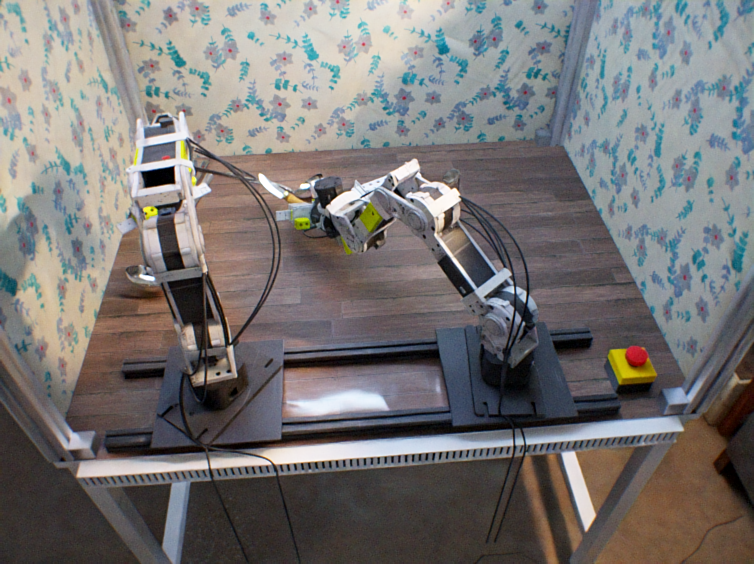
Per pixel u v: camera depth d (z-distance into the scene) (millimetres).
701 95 1087
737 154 999
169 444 1071
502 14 1529
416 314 1327
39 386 984
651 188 1290
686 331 1190
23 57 1070
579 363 1232
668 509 1917
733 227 1023
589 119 1584
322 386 1199
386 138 1759
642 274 1355
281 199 1612
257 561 1820
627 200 1403
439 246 1073
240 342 1218
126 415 1155
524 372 1113
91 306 1307
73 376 1198
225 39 1518
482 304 1055
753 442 1801
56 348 1134
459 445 1110
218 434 1079
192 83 1593
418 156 1745
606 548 1836
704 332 1128
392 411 1122
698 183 1117
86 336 1271
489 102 1703
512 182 1656
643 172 1320
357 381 1206
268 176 1684
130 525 1311
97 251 1358
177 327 997
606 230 1515
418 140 1773
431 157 1741
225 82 1599
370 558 1824
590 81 1560
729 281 1043
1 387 923
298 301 1357
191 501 1952
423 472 2018
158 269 848
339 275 1413
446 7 1506
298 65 1582
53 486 1988
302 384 1202
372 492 1971
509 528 1883
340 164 1720
